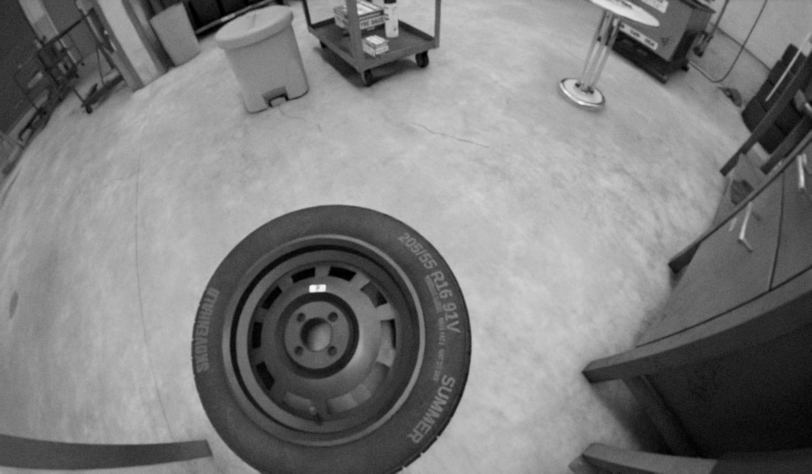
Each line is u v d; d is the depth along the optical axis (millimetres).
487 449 581
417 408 466
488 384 661
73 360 607
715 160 1086
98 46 1515
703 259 532
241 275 604
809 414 132
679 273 783
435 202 928
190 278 799
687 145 1125
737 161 865
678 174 1014
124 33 1173
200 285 788
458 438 598
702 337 300
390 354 560
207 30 2057
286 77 1133
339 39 1314
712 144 1155
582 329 717
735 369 278
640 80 1425
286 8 980
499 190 951
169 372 646
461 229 878
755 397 240
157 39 1588
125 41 1220
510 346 706
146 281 789
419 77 1299
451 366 502
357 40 1001
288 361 536
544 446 574
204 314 541
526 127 1115
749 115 1278
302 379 512
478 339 718
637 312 729
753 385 244
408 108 1171
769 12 833
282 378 517
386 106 1182
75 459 184
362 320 573
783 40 854
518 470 549
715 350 279
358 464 413
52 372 560
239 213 921
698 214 906
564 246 845
